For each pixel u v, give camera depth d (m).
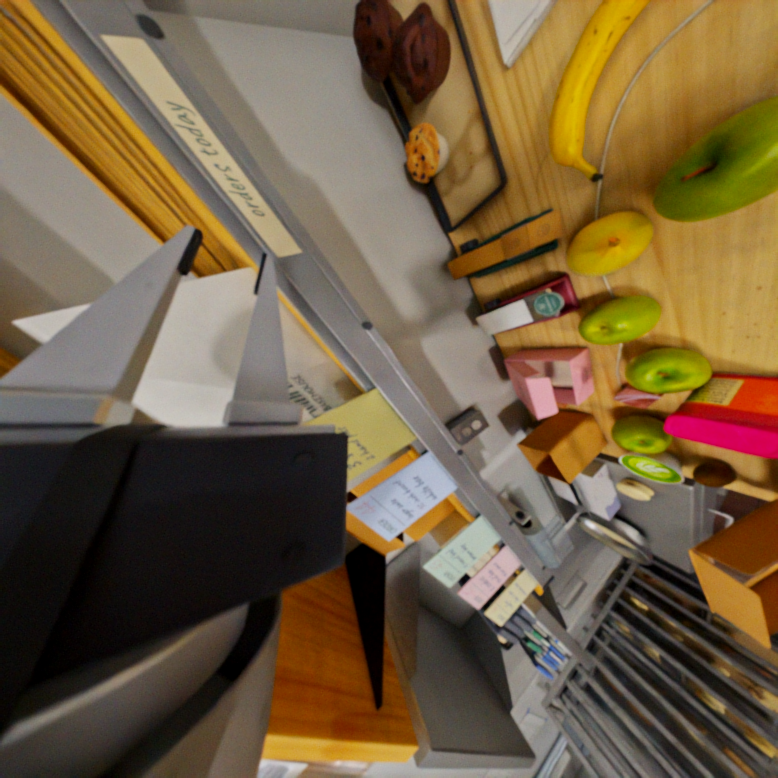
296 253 0.129
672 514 0.592
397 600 0.509
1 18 0.113
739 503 1.263
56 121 0.121
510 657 1.162
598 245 0.269
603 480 0.651
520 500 0.845
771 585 0.301
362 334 0.155
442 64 0.298
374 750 0.261
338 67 0.372
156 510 0.050
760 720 1.078
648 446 0.416
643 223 0.252
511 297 0.471
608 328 0.319
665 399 0.407
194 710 0.060
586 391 0.482
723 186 0.182
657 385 0.322
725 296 0.275
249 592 0.054
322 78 0.365
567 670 1.183
